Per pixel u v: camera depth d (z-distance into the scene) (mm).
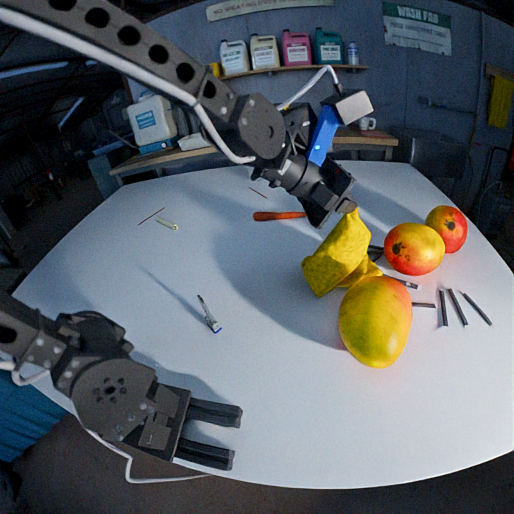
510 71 694
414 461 184
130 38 106
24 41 1692
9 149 5126
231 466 224
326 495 595
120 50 93
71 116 7311
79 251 741
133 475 702
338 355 335
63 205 4561
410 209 622
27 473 564
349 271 409
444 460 167
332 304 414
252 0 949
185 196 926
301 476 209
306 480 203
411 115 1333
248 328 403
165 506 597
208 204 822
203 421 282
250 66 1341
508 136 1078
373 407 260
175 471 734
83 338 162
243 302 451
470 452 158
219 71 1323
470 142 1265
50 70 3274
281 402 294
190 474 724
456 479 453
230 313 435
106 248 712
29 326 109
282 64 1299
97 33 75
